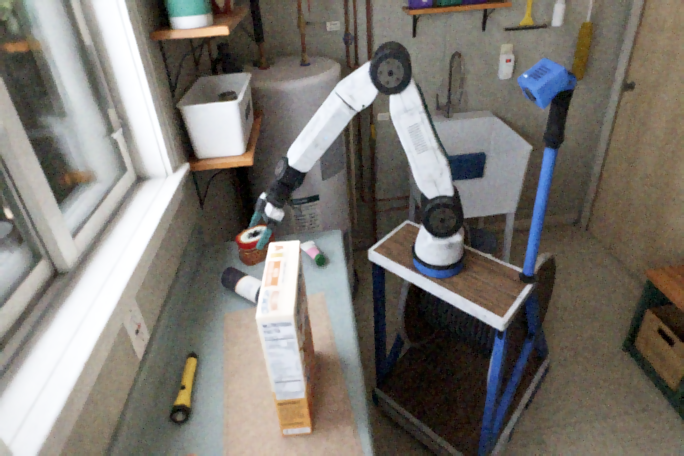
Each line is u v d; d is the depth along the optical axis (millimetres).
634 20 2314
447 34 2299
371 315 2386
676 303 1721
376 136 2527
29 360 650
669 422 1776
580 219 2971
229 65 1577
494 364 1277
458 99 2480
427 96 2449
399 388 1804
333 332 1072
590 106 2605
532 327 1519
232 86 1579
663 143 2217
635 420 1792
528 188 2834
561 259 2701
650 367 1920
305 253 1357
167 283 1106
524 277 1289
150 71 1088
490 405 1361
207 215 1541
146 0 1147
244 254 1302
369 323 2336
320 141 1196
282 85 1745
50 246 793
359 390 926
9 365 642
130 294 870
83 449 688
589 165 2807
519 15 2298
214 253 1385
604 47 2440
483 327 1567
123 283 794
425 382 1822
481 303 1224
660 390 1892
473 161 1992
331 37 2234
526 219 2938
